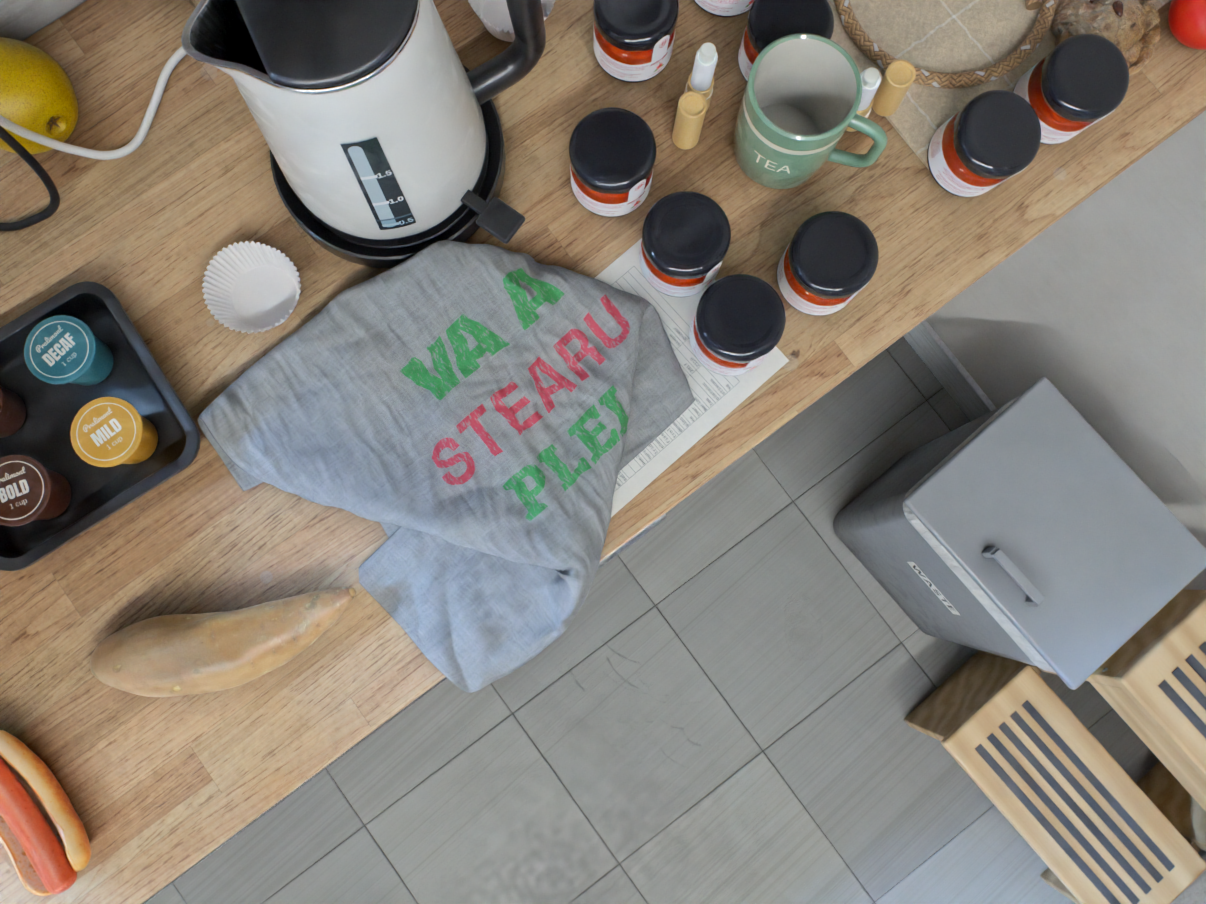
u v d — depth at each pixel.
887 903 1.537
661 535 1.609
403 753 1.555
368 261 0.708
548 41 0.750
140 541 0.693
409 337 0.694
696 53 0.677
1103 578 1.137
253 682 0.681
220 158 0.732
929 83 0.737
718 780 1.558
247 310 0.717
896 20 0.752
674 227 0.667
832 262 0.666
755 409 0.714
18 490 0.651
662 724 1.568
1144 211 1.008
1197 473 1.212
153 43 0.744
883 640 1.593
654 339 0.705
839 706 1.577
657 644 1.585
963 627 1.348
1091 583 1.136
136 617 0.686
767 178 0.715
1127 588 1.136
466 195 0.690
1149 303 1.091
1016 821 1.335
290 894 1.524
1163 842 1.335
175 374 0.710
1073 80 0.685
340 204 0.643
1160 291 1.063
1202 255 0.978
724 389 0.714
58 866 0.627
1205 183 0.918
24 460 0.653
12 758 0.642
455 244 0.687
